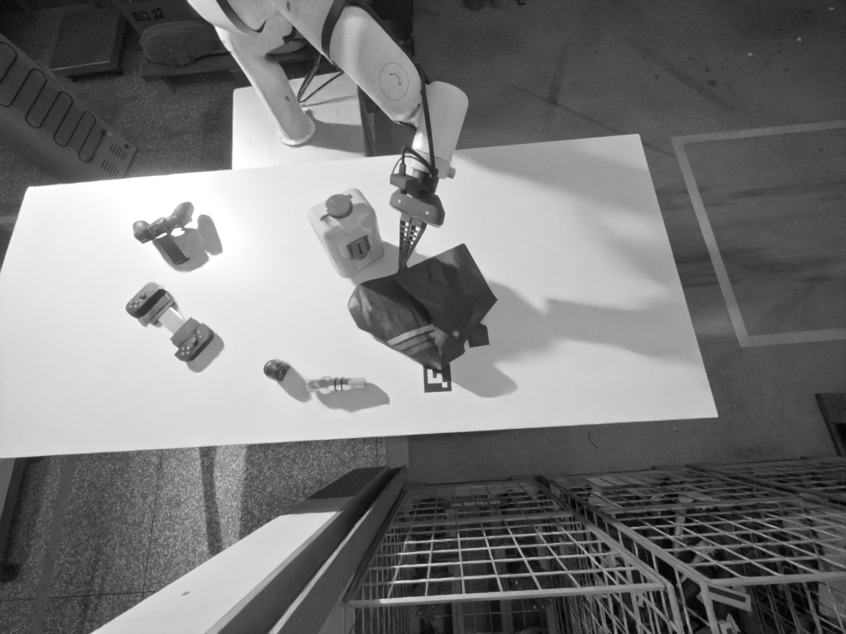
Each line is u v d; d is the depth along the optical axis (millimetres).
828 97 1679
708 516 983
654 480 1171
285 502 1309
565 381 667
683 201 1567
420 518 1076
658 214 754
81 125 1553
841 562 880
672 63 1790
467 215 780
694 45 1815
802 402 1306
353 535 577
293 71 1922
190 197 836
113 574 1273
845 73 1712
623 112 1721
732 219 1529
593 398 655
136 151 1816
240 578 439
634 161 795
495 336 699
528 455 1307
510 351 689
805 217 1512
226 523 1300
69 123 1507
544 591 482
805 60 1748
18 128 1356
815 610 849
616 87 1767
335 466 1335
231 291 760
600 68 1807
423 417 663
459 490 1135
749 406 1312
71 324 759
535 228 761
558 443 1313
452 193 798
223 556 519
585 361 675
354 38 420
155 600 398
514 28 1920
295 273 763
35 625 1241
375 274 752
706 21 1856
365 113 1163
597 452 1297
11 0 2139
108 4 2168
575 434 1319
